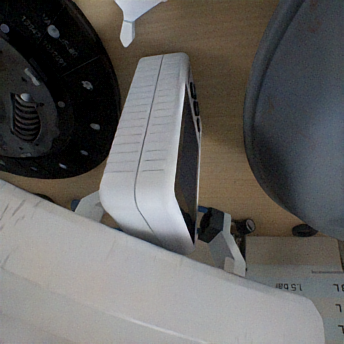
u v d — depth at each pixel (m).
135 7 0.152
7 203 0.116
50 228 0.117
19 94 0.207
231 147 0.260
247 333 0.118
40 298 0.099
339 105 0.108
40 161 0.298
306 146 0.133
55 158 0.289
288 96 0.125
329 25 0.095
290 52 0.115
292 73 0.118
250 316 0.124
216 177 0.305
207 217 0.176
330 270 0.370
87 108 0.220
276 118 0.140
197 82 0.204
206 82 0.203
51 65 0.192
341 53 0.096
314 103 0.115
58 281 0.104
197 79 0.202
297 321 0.130
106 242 0.123
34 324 0.092
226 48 0.177
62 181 0.363
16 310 0.093
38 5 0.150
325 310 0.341
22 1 0.148
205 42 0.176
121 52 0.190
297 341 0.123
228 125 0.237
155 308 0.112
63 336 0.094
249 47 0.174
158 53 0.187
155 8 0.160
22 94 0.206
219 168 0.290
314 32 0.102
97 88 0.201
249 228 0.360
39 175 0.326
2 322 0.086
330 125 0.117
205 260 0.429
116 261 0.119
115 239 0.126
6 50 0.173
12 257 0.103
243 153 0.264
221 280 0.132
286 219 0.365
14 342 0.079
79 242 0.118
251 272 0.397
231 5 0.152
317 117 0.118
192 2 0.154
